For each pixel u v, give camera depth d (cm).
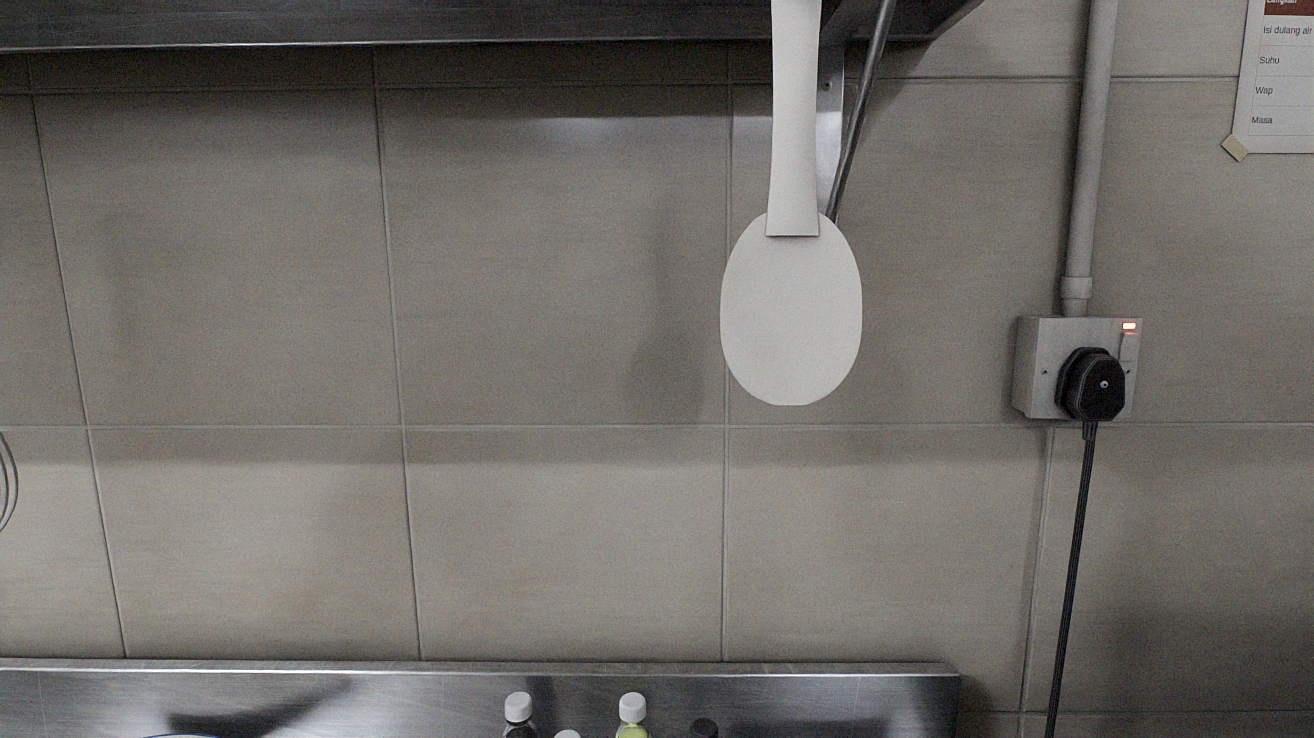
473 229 55.8
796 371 31.9
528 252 56.1
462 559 61.3
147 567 62.0
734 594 61.5
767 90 53.4
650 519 60.3
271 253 56.5
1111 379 51.0
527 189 55.2
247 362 58.2
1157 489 58.9
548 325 57.2
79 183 55.7
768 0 50.3
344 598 62.2
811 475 59.2
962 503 59.5
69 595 62.7
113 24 52.1
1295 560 60.0
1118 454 58.4
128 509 61.0
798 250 31.3
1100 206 54.6
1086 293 53.6
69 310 57.8
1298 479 58.6
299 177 55.3
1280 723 63.0
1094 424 52.2
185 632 63.1
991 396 57.7
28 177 55.7
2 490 60.8
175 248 56.5
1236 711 62.9
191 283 57.0
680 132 54.1
